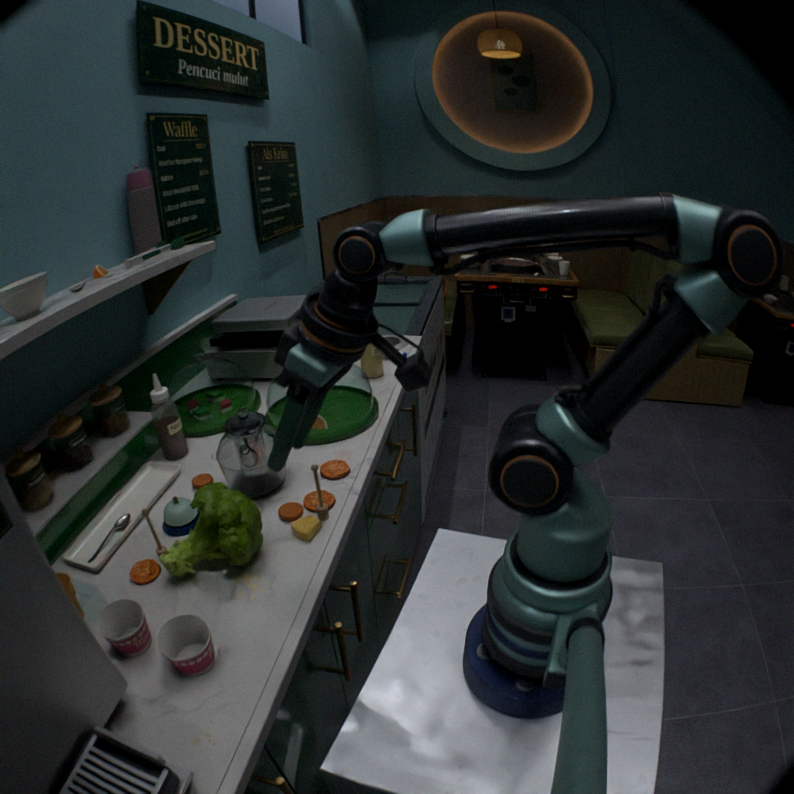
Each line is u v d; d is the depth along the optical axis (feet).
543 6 8.519
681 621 4.781
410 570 6.292
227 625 2.178
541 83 10.055
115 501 3.057
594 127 10.136
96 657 1.564
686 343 0.979
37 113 2.353
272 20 5.801
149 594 2.362
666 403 9.414
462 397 10.366
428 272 13.765
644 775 1.222
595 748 0.556
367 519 3.531
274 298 4.842
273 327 4.264
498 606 1.524
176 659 1.793
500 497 1.345
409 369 1.380
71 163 2.860
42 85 2.285
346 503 2.933
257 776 1.755
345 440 3.558
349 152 9.689
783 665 3.662
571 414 1.219
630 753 1.324
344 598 3.037
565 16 8.648
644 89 8.983
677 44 7.751
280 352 1.486
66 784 1.201
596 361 9.530
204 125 4.376
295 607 2.262
